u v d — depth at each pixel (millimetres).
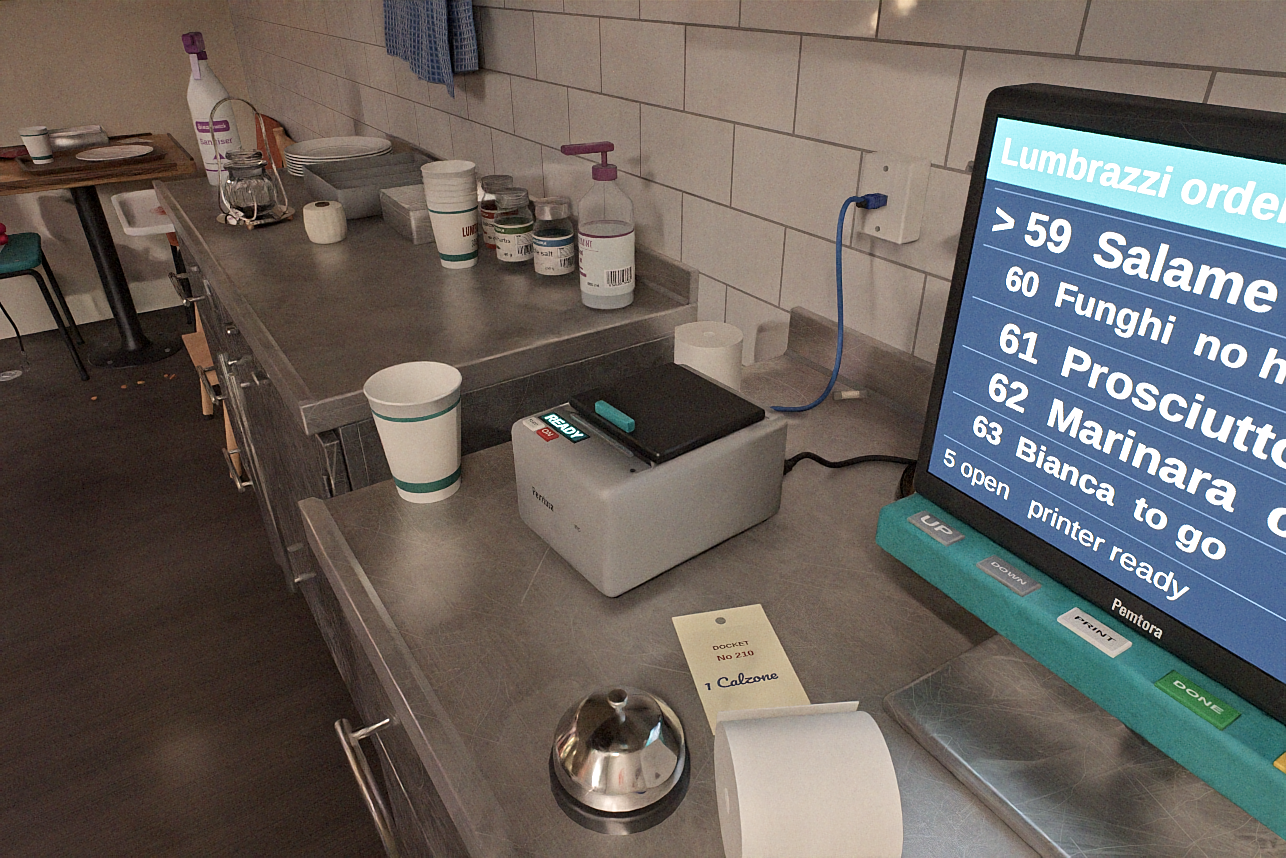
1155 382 404
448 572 666
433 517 732
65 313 3242
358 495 763
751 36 951
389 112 2068
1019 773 481
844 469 795
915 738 515
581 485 599
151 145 3006
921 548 537
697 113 1070
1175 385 396
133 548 2151
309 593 1637
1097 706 524
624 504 588
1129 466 427
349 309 1173
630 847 458
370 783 699
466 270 1318
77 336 3296
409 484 739
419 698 544
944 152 783
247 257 1385
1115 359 419
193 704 1696
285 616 1922
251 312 1153
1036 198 433
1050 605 475
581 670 573
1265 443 369
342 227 1448
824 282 964
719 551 686
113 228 3425
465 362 1016
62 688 1736
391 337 1084
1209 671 420
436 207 1268
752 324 1098
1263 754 385
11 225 3232
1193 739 406
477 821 466
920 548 538
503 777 498
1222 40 575
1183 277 380
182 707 1689
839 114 876
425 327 1113
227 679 1754
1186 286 380
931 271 834
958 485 532
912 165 784
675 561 652
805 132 923
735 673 567
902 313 880
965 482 526
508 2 1404
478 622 615
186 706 1691
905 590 642
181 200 1724
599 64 1227
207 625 1898
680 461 614
